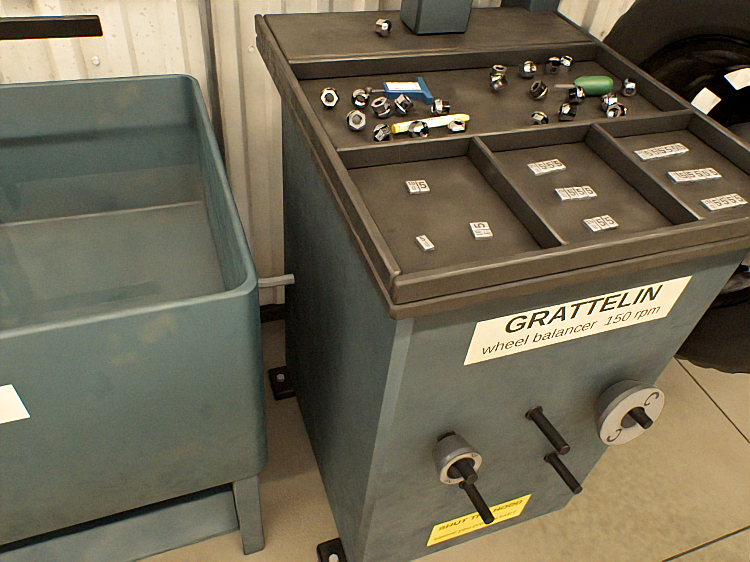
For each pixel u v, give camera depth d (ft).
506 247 1.916
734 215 2.017
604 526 4.093
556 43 3.013
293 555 3.751
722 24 2.654
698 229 1.951
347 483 3.202
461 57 2.823
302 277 3.404
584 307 2.238
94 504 2.611
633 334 2.547
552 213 2.079
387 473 2.662
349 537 3.416
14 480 2.303
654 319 2.517
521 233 1.978
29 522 2.535
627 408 2.728
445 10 2.840
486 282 1.746
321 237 2.783
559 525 4.067
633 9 3.128
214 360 2.220
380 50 2.723
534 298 2.078
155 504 3.533
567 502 3.958
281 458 4.225
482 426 2.664
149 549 3.346
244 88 3.657
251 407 2.518
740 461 4.583
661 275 2.276
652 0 2.987
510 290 1.818
